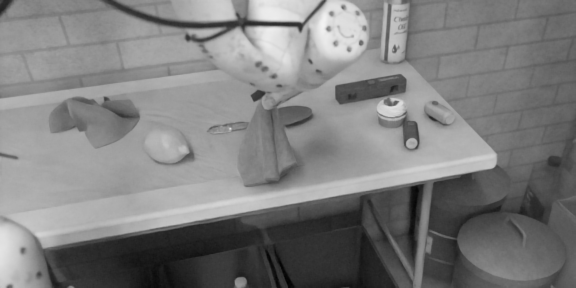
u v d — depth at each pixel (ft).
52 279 5.949
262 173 3.419
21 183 3.542
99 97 4.389
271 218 6.162
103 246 5.831
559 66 5.784
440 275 6.221
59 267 5.867
